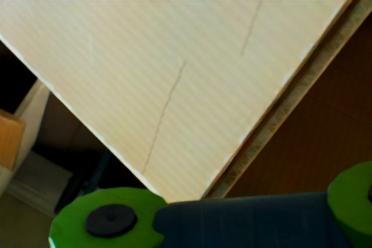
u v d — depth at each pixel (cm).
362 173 8.5
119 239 8.0
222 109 20.6
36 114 188.4
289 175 27.3
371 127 30.1
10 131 168.5
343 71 31.4
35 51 25.2
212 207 8.3
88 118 25.2
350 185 8.3
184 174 23.3
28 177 208.9
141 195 8.7
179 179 23.6
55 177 212.2
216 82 20.2
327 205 8.1
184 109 21.7
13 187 205.9
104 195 8.8
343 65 31.6
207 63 20.0
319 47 18.4
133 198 8.7
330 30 18.1
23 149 196.1
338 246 7.8
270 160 27.3
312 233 7.8
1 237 198.0
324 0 16.6
